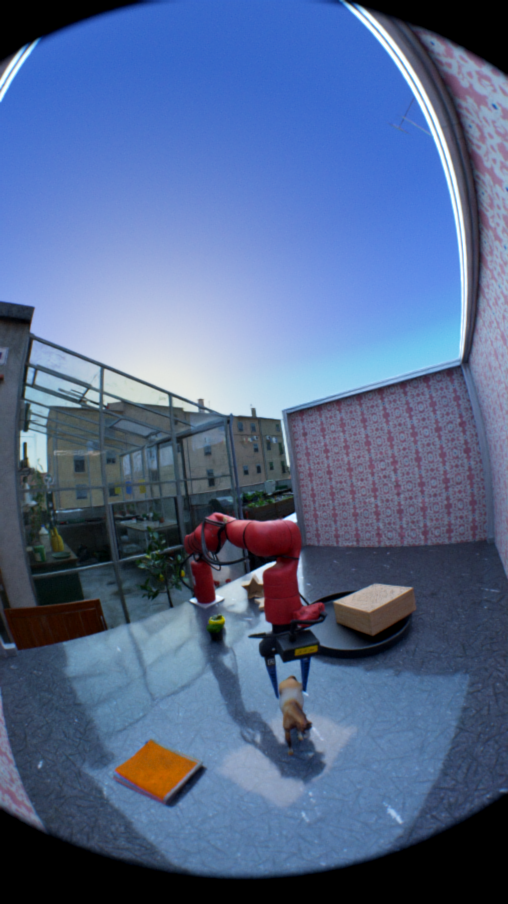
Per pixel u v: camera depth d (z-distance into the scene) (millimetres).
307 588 1084
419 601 719
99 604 1423
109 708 368
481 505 1036
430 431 1271
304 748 259
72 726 266
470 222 287
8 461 1341
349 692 403
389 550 1327
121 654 629
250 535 493
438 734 175
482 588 614
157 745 261
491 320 484
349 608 684
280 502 4953
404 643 526
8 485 1310
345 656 544
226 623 857
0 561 1137
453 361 1139
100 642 683
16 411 1453
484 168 133
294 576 452
